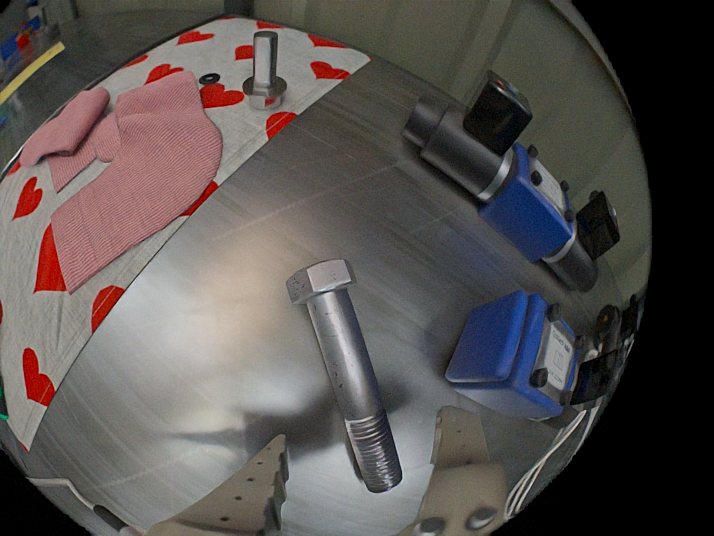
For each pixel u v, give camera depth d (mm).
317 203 144
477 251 138
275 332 113
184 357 103
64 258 113
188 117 155
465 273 131
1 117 193
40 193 133
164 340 106
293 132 168
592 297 125
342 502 73
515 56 155
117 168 141
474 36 167
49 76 229
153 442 81
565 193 111
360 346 94
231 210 138
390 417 96
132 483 65
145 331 106
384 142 171
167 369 100
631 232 101
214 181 145
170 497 66
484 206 144
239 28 253
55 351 91
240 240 131
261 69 148
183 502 66
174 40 238
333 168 156
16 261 108
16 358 79
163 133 141
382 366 107
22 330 90
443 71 236
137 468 72
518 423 84
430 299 123
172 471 75
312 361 108
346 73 210
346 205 145
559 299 125
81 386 87
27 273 107
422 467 81
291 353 109
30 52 373
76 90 196
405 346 112
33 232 119
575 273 105
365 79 210
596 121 108
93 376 91
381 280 127
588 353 92
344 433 92
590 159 145
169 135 143
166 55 218
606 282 134
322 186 149
